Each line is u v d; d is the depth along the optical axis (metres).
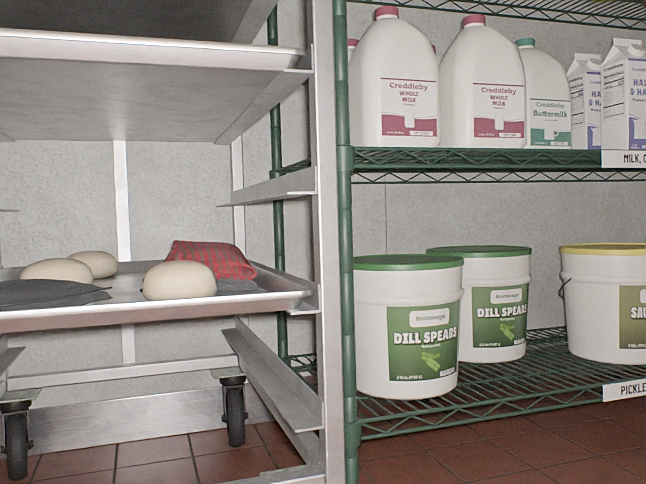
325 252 0.670
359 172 1.393
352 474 0.911
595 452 1.139
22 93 0.732
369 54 0.943
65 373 1.170
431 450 1.172
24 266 1.157
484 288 1.216
